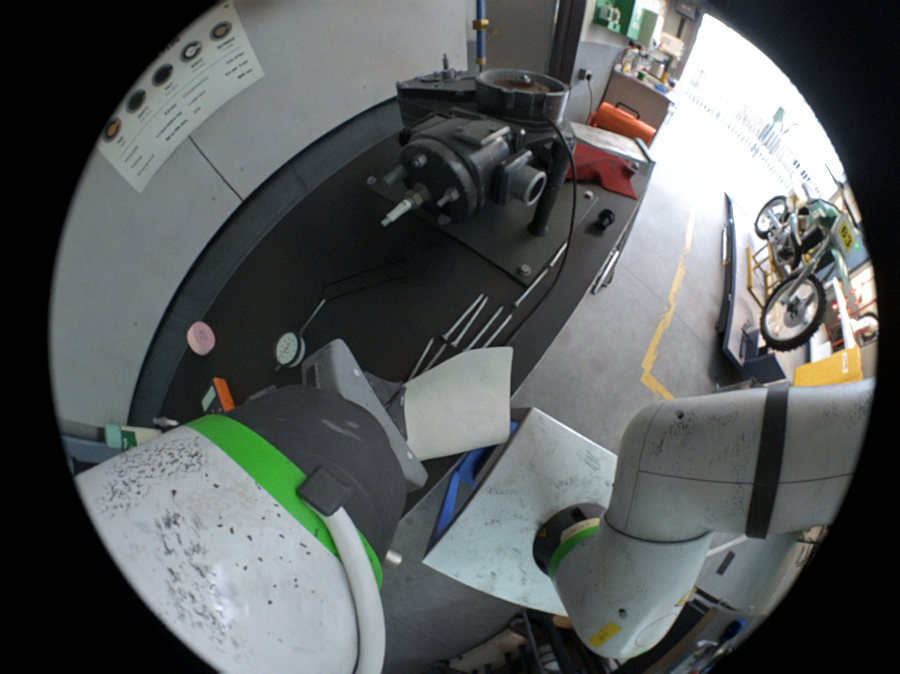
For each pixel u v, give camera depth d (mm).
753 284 1142
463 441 296
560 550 244
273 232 450
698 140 2239
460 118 223
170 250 236
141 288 199
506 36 742
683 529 108
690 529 105
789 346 614
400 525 1027
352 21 179
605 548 153
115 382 164
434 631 781
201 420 50
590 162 471
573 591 162
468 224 414
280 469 51
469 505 337
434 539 361
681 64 1011
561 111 221
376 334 368
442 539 319
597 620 106
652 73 1074
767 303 927
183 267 283
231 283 418
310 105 299
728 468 85
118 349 167
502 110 222
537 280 380
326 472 54
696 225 1539
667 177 1733
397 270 398
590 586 141
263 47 118
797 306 609
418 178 240
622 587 112
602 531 171
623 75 1003
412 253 407
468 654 667
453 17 279
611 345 1259
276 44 131
